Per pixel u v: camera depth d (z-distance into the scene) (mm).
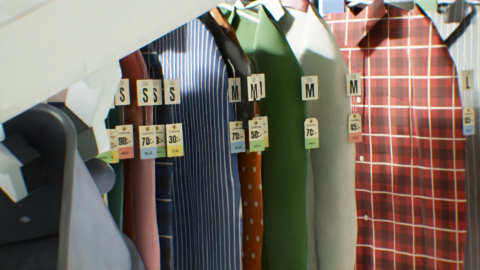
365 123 2503
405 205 2425
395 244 2464
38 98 420
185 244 2142
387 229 2488
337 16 2553
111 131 1851
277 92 2088
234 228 2012
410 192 2410
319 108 2196
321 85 2188
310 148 2241
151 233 1930
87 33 419
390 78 2441
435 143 2334
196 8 447
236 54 2005
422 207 2389
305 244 2087
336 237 2186
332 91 2164
